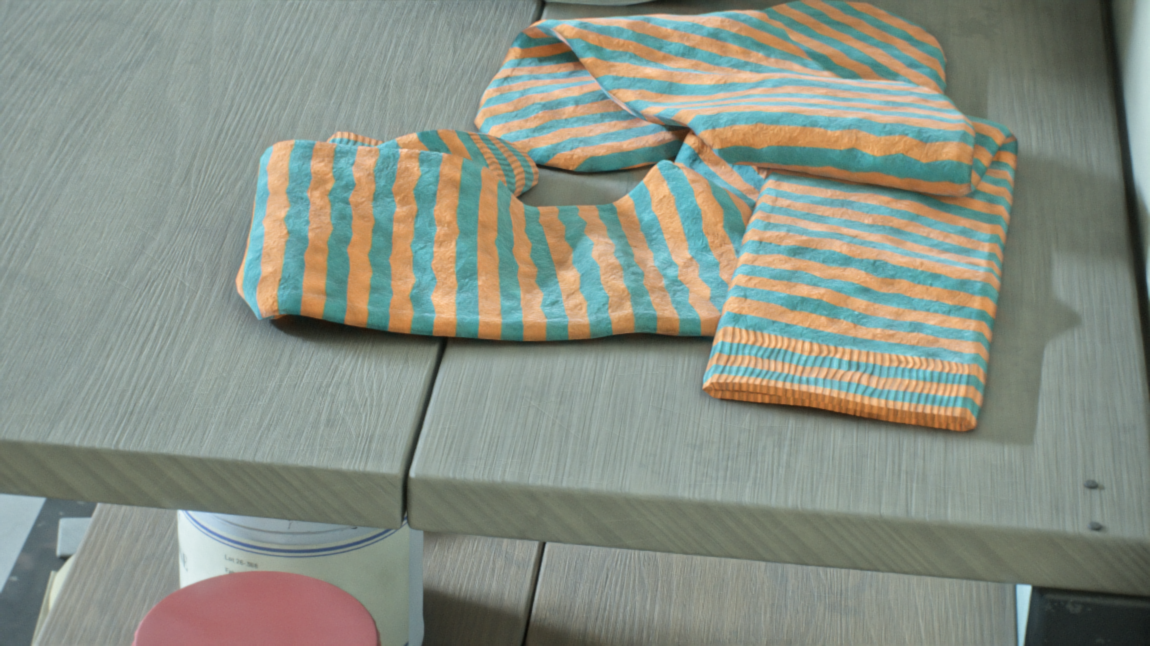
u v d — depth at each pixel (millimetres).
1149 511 882
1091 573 875
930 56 1145
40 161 1055
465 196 997
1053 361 957
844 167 1029
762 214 1008
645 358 950
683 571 1407
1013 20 1192
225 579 1213
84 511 3126
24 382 923
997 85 1138
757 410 924
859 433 914
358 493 890
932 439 913
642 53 1104
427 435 905
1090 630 884
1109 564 873
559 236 1003
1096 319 982
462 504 888
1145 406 935
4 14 1164
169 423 905
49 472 898
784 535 881
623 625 1367
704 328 959
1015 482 893
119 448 893
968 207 1032
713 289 978
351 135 1057
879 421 921
